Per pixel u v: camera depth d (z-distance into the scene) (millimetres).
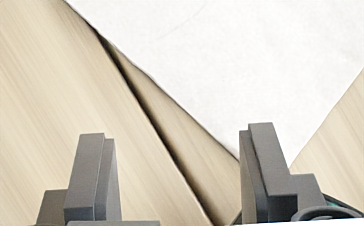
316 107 408
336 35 415
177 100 384
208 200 389
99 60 376
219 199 389
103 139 193
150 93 382
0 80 360
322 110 409
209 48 391
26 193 359
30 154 361
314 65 410
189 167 387
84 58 373
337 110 415
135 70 381
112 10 377
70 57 371
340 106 415
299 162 405
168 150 389
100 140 191
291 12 409
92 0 374
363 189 416
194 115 386
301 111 405
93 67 374
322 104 409
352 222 123
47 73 367
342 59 415
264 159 176
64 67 370
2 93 360
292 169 403
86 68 373
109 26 376
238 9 398
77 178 173
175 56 385
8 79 361
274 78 402
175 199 382
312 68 409
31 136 362
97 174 174
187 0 390
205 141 389
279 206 161
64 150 367
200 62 389
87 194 166
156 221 125
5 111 359
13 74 362
